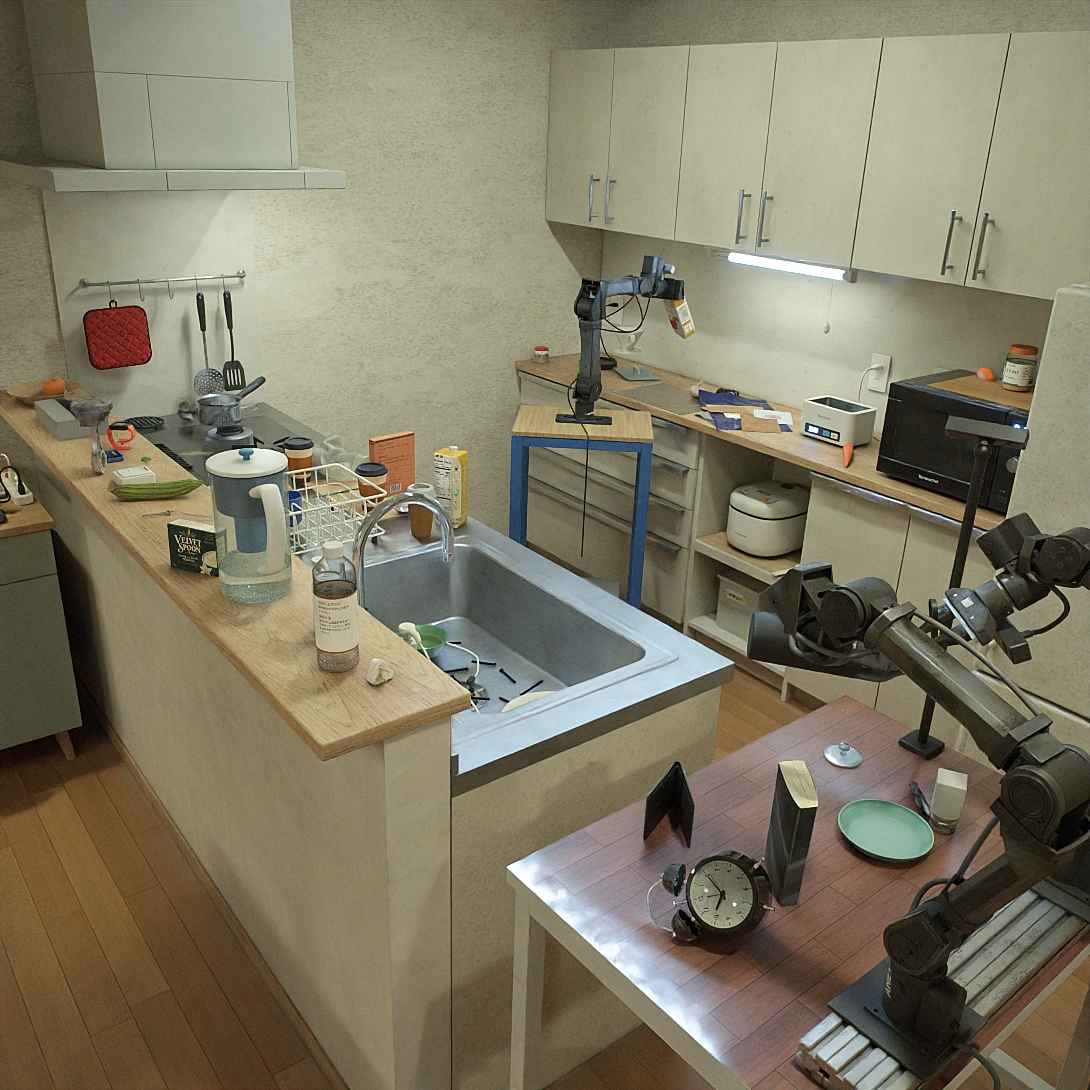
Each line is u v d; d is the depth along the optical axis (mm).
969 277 2701
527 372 4170
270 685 1535
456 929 1712
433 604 2462
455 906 1691
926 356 3197
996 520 2661
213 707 2146
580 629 2152
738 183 3250
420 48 3513
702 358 3966
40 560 2711
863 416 3184
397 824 1547
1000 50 2512
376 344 3786
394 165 3596
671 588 3768
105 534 2608
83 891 2500
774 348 3673
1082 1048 1730
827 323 3202
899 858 1534
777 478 3781
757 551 3453
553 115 3889
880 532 2979
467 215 3845
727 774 1761
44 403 2743
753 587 3564
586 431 3276
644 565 3864
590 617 2119
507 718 1743
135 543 2013
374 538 2440
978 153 2611
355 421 3837
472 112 3717
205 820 2403
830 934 1417
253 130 2602
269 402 3598
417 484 2475
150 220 3147
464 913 1711
